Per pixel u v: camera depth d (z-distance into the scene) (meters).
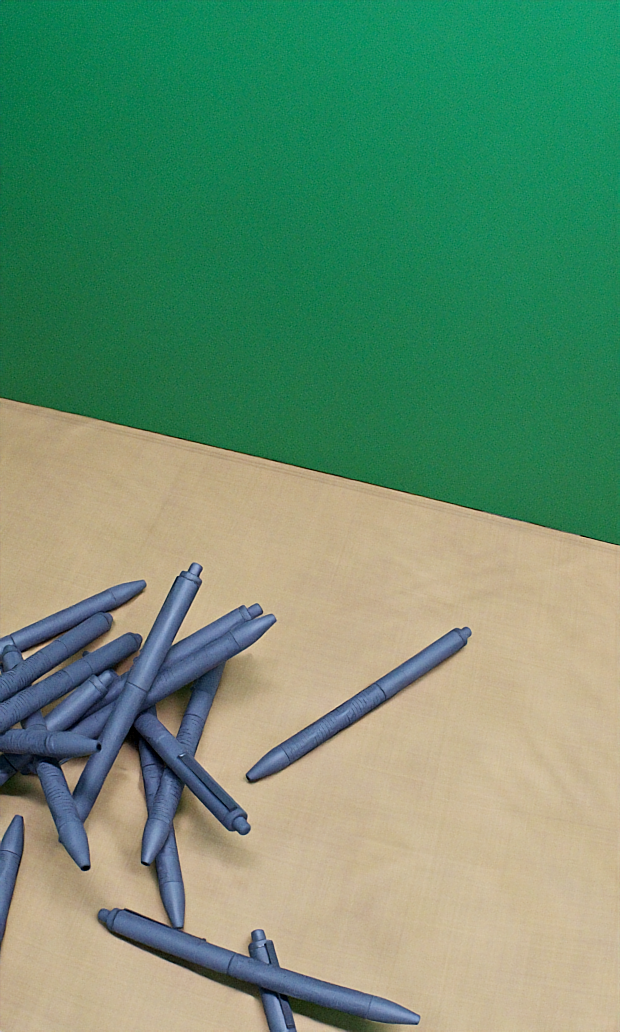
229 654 0.395
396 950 0.350
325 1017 0.326
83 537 0.497
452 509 0.536
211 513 0.518
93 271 0.483
